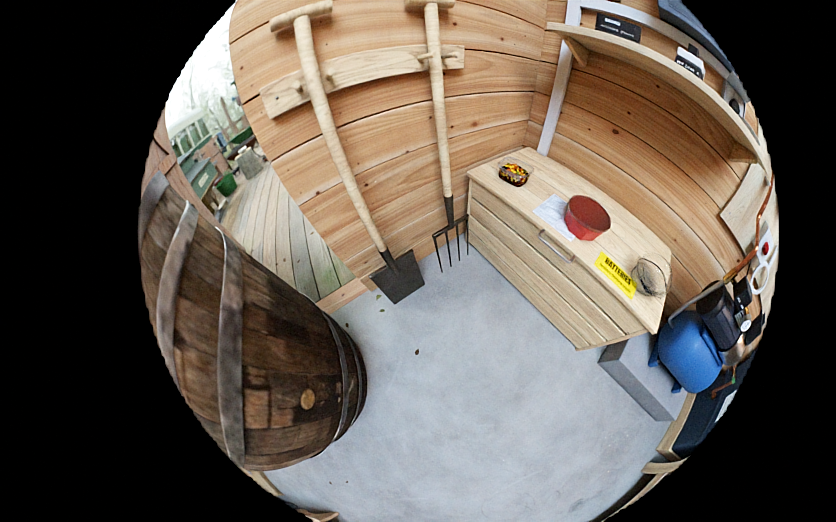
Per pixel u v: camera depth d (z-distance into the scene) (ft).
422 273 3.026
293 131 0.899
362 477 0.922
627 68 1.052
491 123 2.156
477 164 2.528
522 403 1.789
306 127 0.953
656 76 0.810
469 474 1.138
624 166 1.760
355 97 1.057
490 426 1.611
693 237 1.207
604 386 1.748
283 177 1.037
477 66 1.460
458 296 2.794
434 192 2.349
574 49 1.113
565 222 1.746
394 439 1.437
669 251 1.504
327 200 1.446
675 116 0.905
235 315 0.495
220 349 0.303
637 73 0.996
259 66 0.432
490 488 0.956
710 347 0.604
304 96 0.763
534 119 2.492
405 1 0.648
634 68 0.985
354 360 1.729
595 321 1.653
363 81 0.959
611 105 1.488
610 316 1.445
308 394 0.760
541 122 2.430
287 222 3.705
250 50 0.300
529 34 1.404
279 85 0.595
